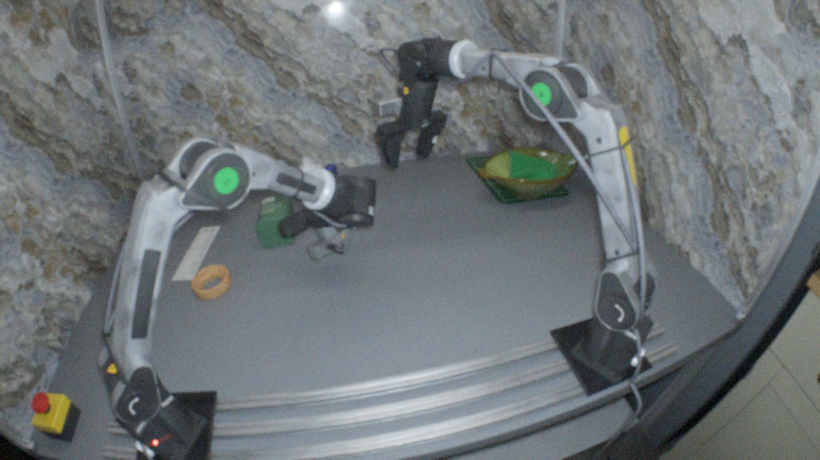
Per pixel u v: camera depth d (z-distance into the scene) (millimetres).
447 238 802
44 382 403
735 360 632
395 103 652
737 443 561
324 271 719
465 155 1181
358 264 736
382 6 879
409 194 971
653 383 947
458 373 495
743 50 442
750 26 407
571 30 963
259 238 764
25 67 401
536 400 449
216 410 435
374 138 1095
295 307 636
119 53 734
